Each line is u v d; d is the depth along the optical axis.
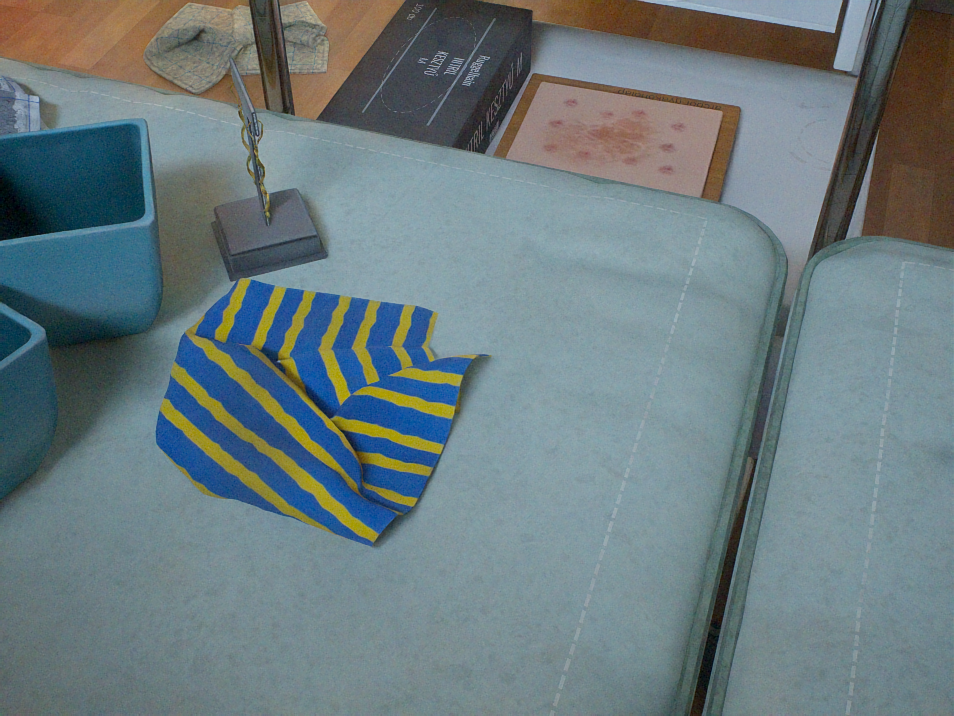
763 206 0.986
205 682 0.465
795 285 0.917
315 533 0.515
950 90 1.955
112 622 0.485
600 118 1.029
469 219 0.666
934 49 2.045
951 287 0.625
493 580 0.498
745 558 0.534
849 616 0.491
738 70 1.109
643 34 2.084
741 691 0.482
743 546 0.541
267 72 0.843
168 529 0.516
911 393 0.571
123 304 0.566
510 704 0.460
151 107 0.745
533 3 2.161
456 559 0.504
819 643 0.482
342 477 0.512
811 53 2.037
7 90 0.724
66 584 0.497
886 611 0.491
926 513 0.521
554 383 0.580
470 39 1.047
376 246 0.650
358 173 0.697
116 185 0.605
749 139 1.053
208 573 0.500
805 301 0.655
